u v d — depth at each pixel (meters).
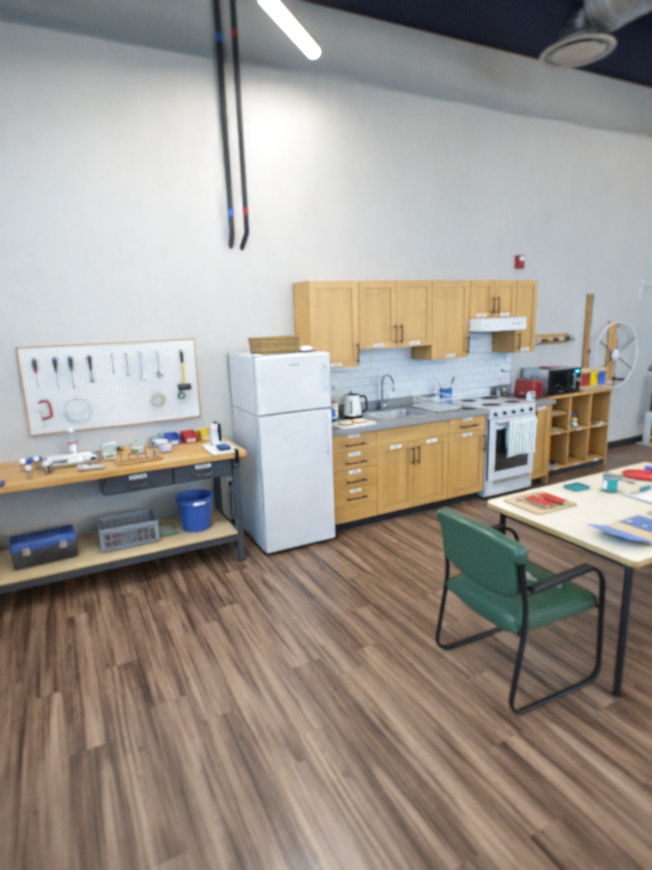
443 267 5.182
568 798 2.013
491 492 5.160
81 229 3.727
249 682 2.713
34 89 3.461
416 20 4.586
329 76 4.329
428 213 4.993
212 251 4.160
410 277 5.031
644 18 5.791
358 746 2.288
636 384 6.892
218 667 2.838
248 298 4.358
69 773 2.203
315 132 4.361
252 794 2.076
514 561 2.248
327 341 4.407
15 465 3.671
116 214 3.809
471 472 5.063
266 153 4.212
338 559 4.039
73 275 3.756
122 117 3.716
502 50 5.038
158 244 3.972
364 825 1.935
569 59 4.479
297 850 1.853
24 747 2.347
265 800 2.048
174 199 3.966
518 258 5.543
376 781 2.114
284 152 4.275
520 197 5.459
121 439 4.105
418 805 2.005
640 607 3.260
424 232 5.011
